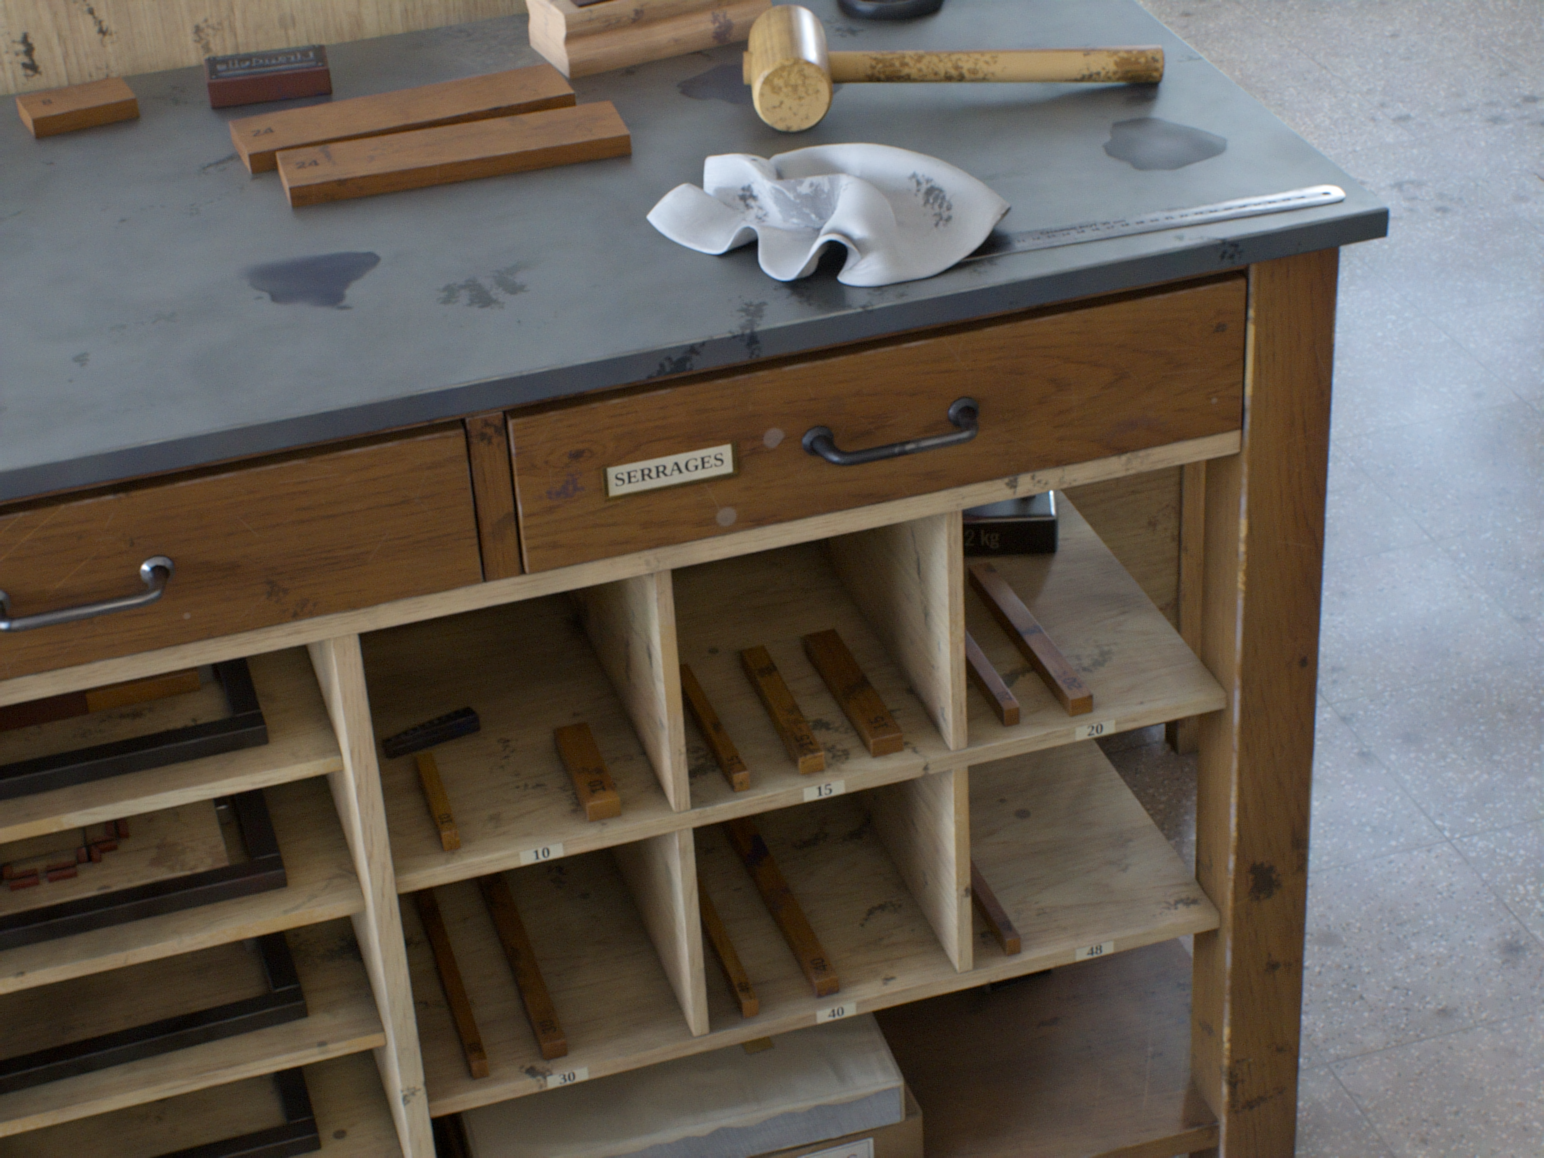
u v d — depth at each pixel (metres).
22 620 1.780
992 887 2.287
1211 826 2.225
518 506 1.881
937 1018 2.467
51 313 1.913
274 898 2.065
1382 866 2.803
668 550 1.932
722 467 1.907
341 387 1.800
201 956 2.210
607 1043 2.158
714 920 2.247
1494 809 2.868
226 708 2.055
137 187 2.079
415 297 1.901
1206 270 1.909
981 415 1.945
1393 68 4.455
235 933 2.043
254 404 1.788
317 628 1.885
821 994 2.185
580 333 1.843
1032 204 1.965
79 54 2.299
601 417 1.864
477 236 1.976
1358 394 3.597
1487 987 2.645
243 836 2.131
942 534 2.010
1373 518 3.346
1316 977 2.670
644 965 2.232
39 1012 2.166
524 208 2.010
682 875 2.082
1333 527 3.335
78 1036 2.140
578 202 2.013
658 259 1.928
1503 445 3.469
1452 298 3.798
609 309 1.869
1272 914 2.238
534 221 1.991
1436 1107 2.517
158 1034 2.111
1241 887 2.216
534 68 2.183
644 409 1.870
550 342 1.835
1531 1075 2.544
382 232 1.990
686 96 2.162
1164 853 2.310
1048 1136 2.338
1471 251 3.911
